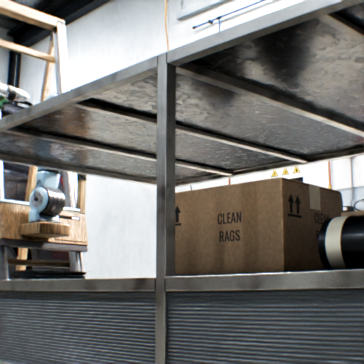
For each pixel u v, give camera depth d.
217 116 1.907
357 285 1.006
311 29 1.271
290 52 1.397
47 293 1.645
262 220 1.423
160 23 8.044
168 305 1.317
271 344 1.119
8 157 2.431
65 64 3.270
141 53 8.237
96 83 1.598
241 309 1.178
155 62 1.442
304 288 1.078
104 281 1.470
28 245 2.719
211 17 7.386
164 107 1.399
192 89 1.657
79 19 9.436
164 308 1.316
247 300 1.172
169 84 1.412
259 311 1.148
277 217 1.397
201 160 2.524
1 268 2.624
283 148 2.316
